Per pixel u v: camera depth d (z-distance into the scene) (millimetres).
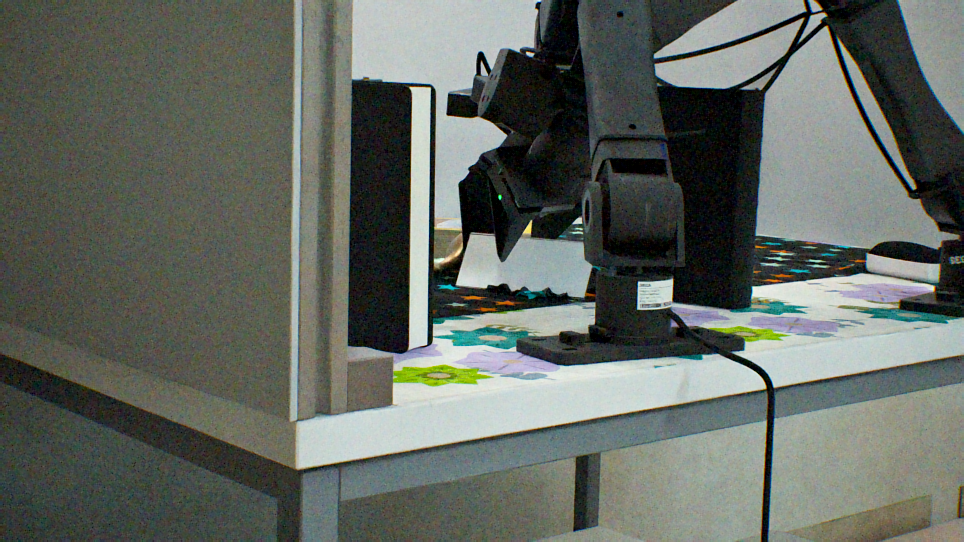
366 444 1036
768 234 2275
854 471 3220
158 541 2179
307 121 976
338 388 1015
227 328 1048
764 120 2268
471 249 1640
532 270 1597
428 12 2280
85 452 2092
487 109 1465
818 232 2204
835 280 1778
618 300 1253
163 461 2170
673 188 1265
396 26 2245
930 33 2042
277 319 998
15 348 1343
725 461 2951
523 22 2402
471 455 1111
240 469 1077
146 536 2166
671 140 1564
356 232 1252
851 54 1569
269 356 1008
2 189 1330
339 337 1011
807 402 1361
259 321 1015
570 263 1581
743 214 1520
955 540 3321
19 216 1306
